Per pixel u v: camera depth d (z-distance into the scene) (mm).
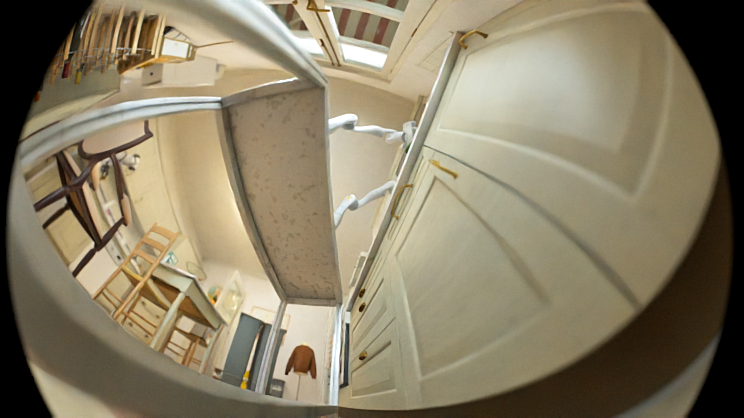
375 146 2272
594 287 85
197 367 1389
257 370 1163
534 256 171
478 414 192
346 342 1152
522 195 203
